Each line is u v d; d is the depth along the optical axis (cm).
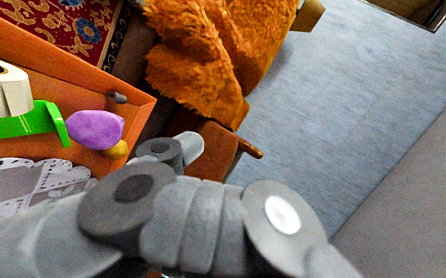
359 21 114.0
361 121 121.5
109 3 53.1
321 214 136.1
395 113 116.6
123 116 37.7
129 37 60.1
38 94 21.2
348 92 120.8
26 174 25.0
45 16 41.7
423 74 110.6
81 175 35.3
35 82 20.3
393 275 88.9
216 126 77.4
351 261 112.7
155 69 53.5
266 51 75.9
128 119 39.8
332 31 118.0
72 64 22.8
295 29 108.7
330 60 120.6
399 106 115.6
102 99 30.3
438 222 84.1
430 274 77.1
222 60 52.7
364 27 113.8
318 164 131.6
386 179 121.6
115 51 63.6
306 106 127.9
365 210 123.4
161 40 53.7
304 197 137.2
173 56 51.7
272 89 131.3
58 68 21.6
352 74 118.9
